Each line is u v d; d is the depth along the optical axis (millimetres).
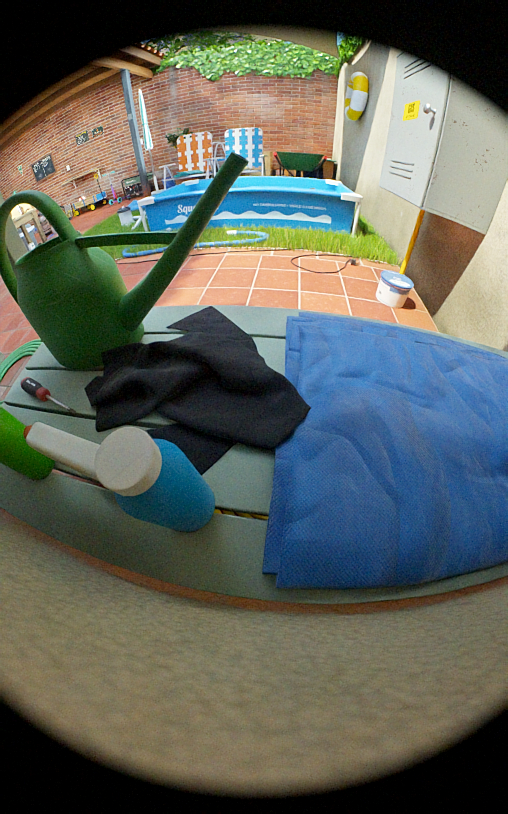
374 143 1102
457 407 296
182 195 1218
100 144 2376
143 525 231
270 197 1234
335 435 265
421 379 323
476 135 215
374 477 237
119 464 120
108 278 272
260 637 123
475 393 303
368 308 875
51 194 3050
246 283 972
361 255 1187
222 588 199
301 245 1145
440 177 369
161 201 1266
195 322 401
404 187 519
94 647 62
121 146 2524
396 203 1031
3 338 927
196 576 204
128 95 1324
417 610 167
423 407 296
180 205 1301
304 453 253
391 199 1083
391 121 439
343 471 241
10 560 107
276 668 81
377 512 213
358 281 998
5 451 184
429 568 182
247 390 318
